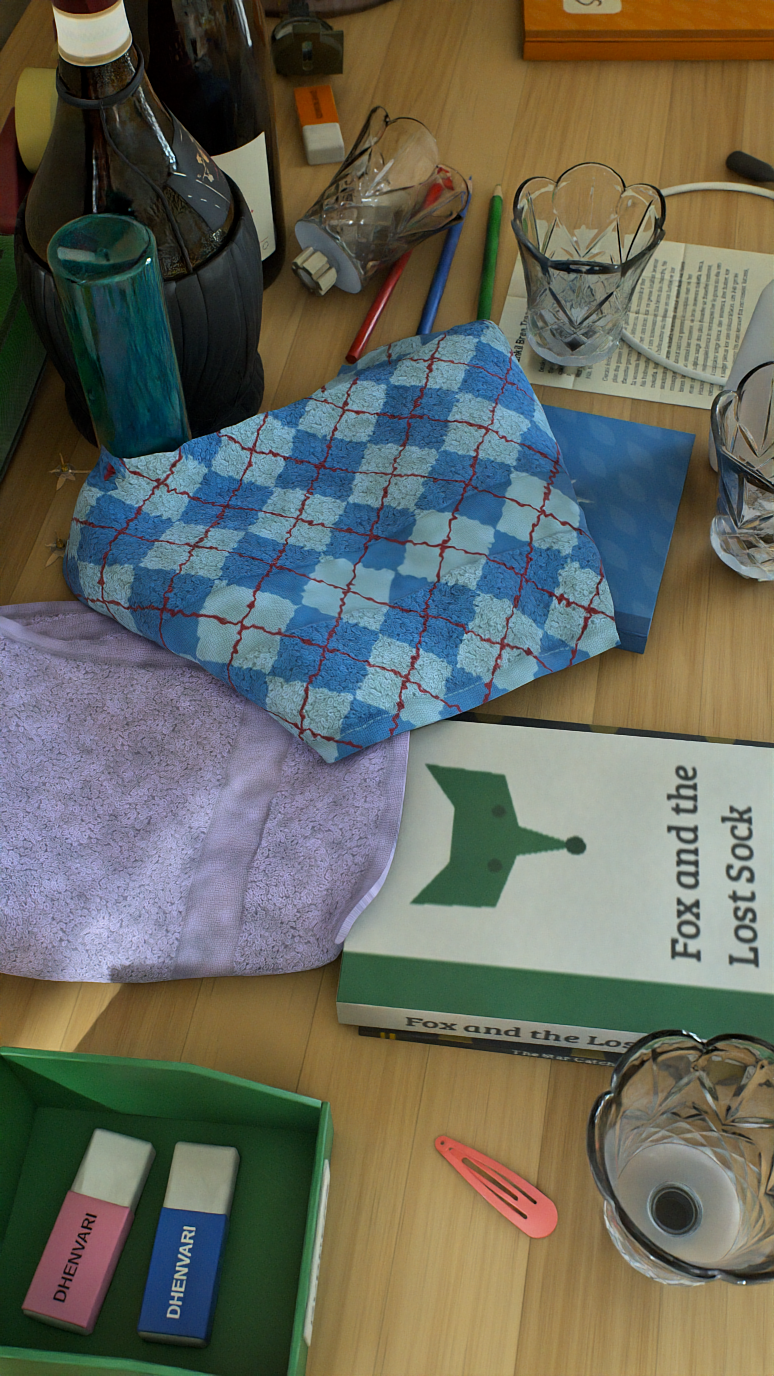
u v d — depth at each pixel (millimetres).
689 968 491
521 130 819
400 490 595
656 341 714
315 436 620
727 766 538
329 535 585
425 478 596
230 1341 447
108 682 564
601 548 619
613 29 852
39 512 655
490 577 570
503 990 487
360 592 565
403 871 514
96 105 540
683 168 797
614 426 662
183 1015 513
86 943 501
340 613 553
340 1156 483
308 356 713
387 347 682
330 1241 468
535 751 543
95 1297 444
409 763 541
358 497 599
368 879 505
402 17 889
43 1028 511
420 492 592
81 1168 467
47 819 523
